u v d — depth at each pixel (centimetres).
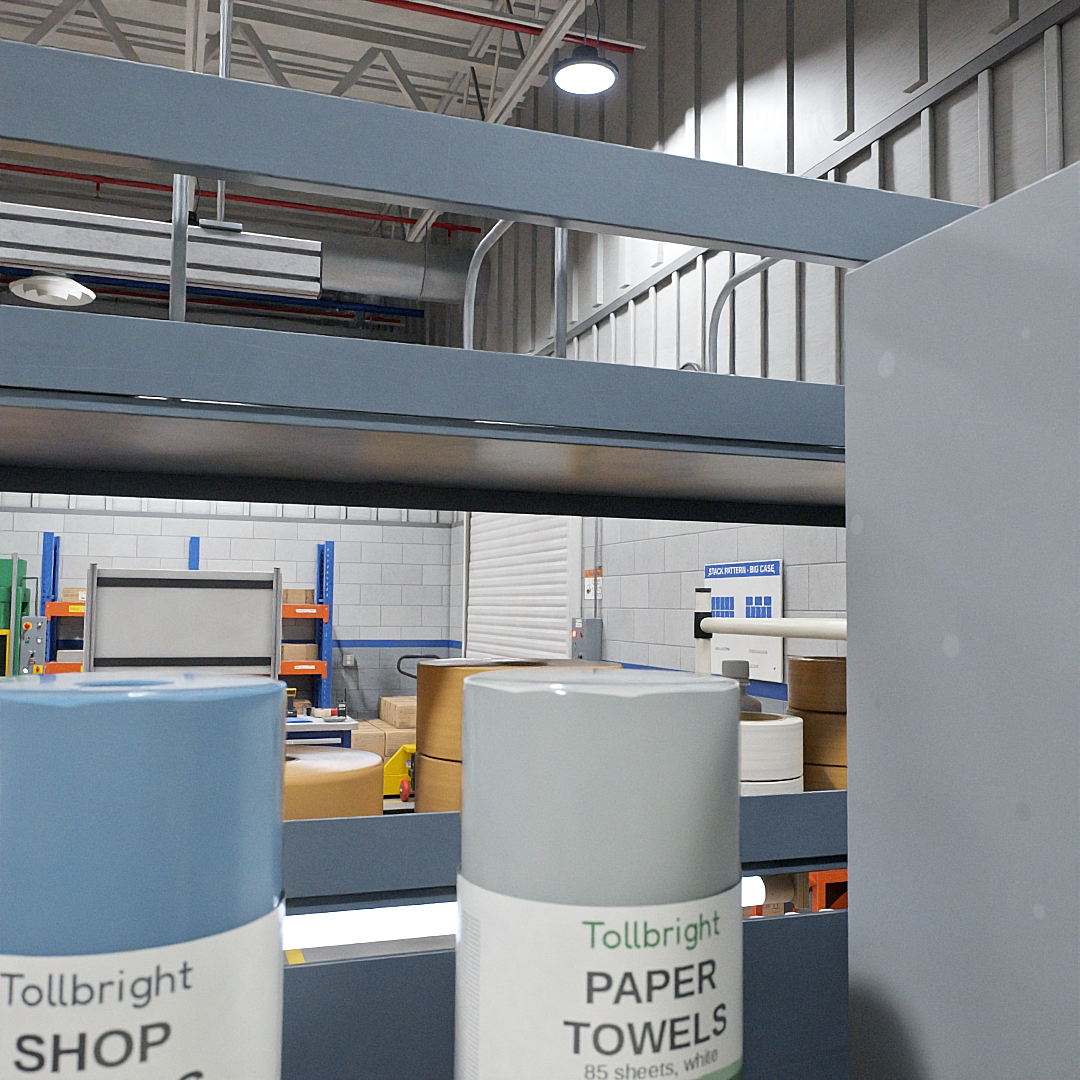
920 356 55.8
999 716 49.8
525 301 848.5
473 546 959.8
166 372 66.9
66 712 34.3
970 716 51.5
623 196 74.7
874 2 430.5
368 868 69.5
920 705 55.0
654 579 607.8
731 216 77.6
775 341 498.9
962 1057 51.3
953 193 387.3
